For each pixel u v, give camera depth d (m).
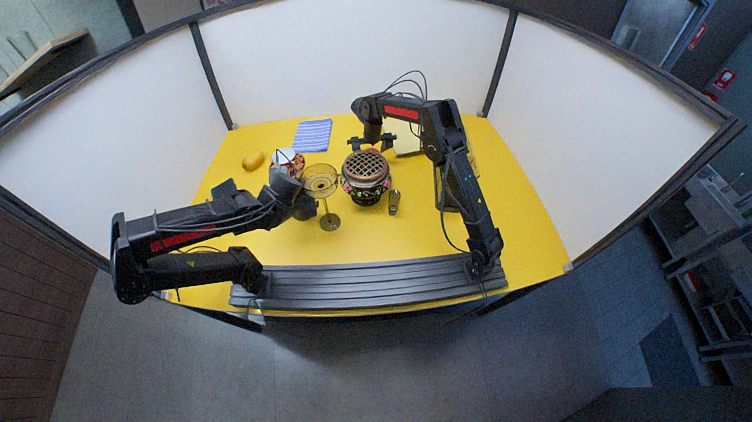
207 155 0.871
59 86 0.175
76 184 0.257
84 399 0.515
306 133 0.989
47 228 0.175
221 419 0.751
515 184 0.826
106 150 0.344
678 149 0.221
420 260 0.594
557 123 0.634
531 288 0.758
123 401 0.625
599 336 0.974
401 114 0.506
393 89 1.018
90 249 0.274
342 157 0.901
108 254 0.341
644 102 0.287
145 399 0.689
